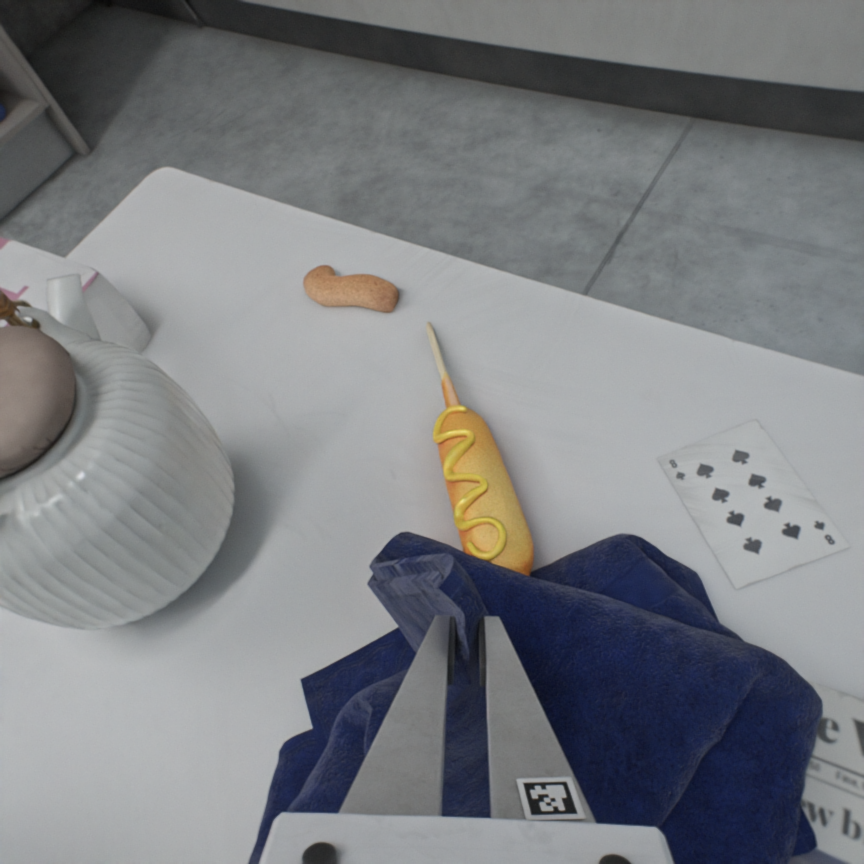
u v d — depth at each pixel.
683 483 0.443
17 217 2.045
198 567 0.435
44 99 1.992
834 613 0.390
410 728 0.201
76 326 0.438
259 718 0.425
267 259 0.628
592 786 0.336
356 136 1.925
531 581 0.385
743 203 1.526
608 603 0.373
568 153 1.718
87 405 0.384
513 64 1.833
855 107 1.496
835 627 0.387
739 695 0.330
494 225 1.651
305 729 0.416
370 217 1.754
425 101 1.937
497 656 0.237
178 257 0.653
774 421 0.452
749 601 0.401
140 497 0.378
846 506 0.417
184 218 0.680
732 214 1.518
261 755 0.415
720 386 0.472
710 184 1.573
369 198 1.789
